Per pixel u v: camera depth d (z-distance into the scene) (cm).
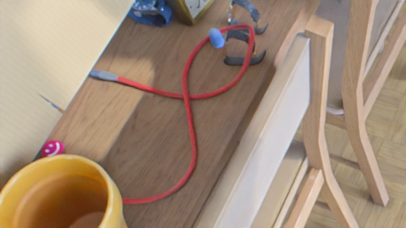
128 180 92.6
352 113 131.1
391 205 171.4
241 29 103.6
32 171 79.9
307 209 129.1
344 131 181.3
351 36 106.9
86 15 88.1
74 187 84.5
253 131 81.9
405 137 180.2
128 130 96.2
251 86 99.3
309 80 99.3
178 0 97.8
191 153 94.4
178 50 102.4
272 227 120.8
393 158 177.4
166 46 102.8
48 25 83.4
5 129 79.9
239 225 88.5
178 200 91.2
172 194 91.6
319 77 97.4
